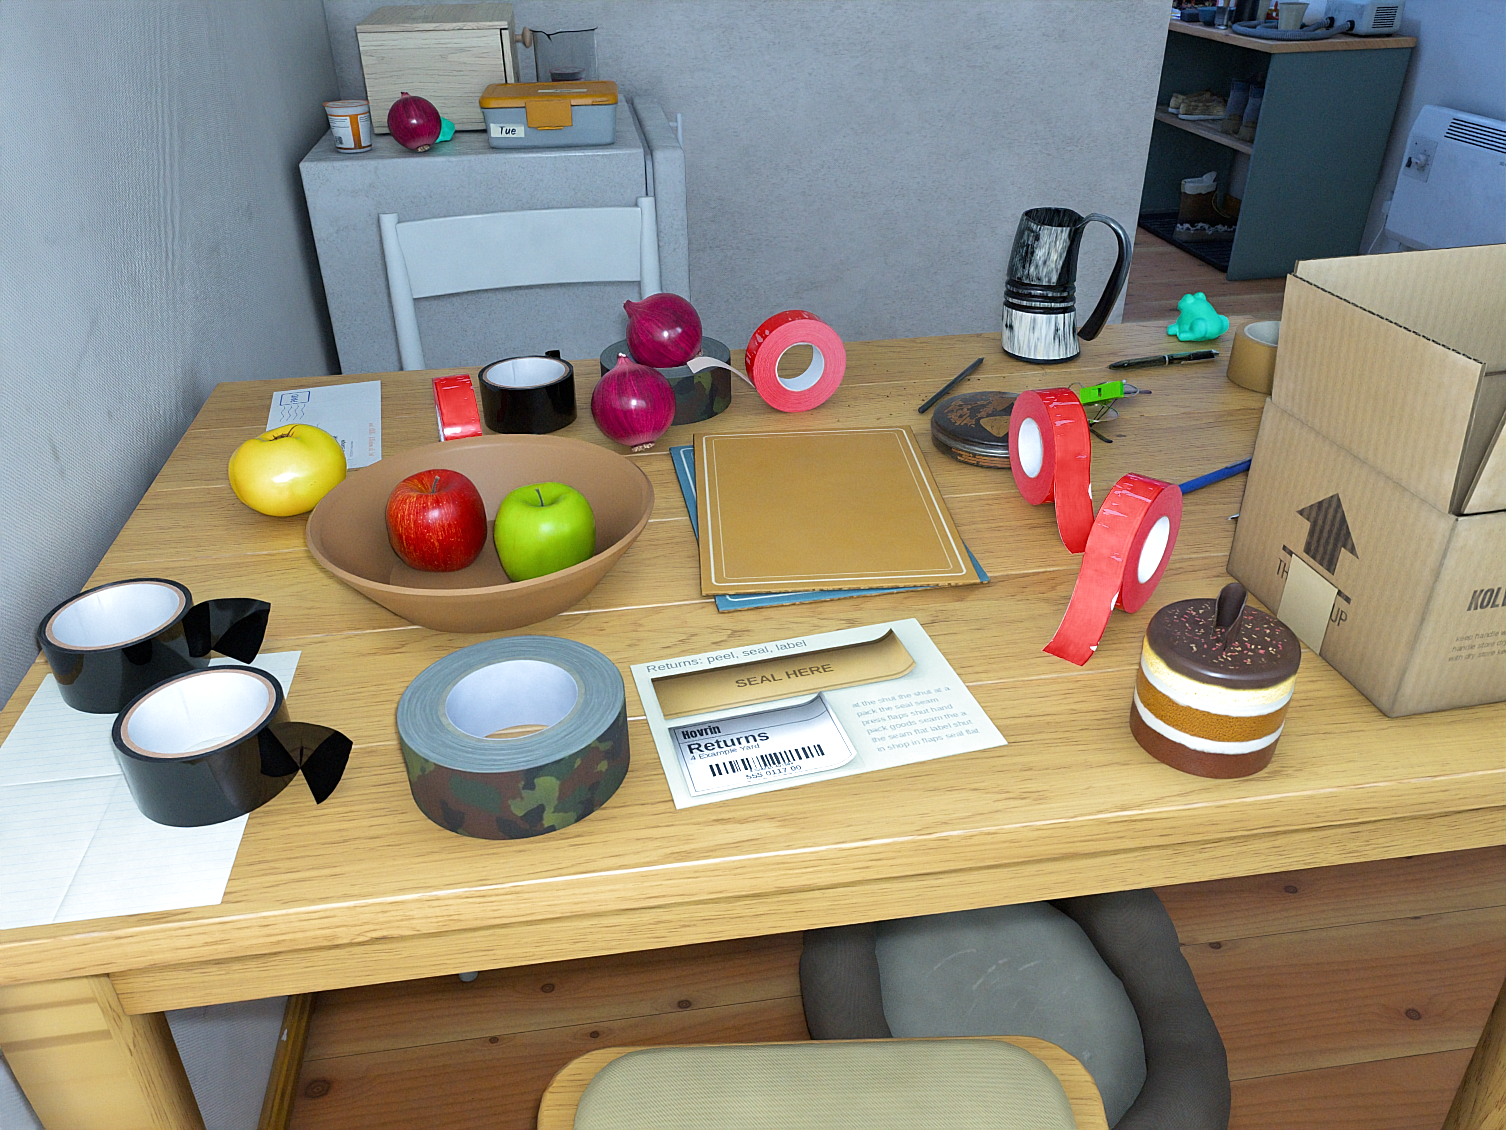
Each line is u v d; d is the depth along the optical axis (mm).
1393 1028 1399
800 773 693
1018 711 745
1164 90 4501
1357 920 1542
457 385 991
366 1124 1311
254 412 1191
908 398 1196
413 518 858
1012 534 945
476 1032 1413
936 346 1327
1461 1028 1398
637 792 684
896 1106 787
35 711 762
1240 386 1209
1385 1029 1398
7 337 857
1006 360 1285
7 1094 771
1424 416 666
